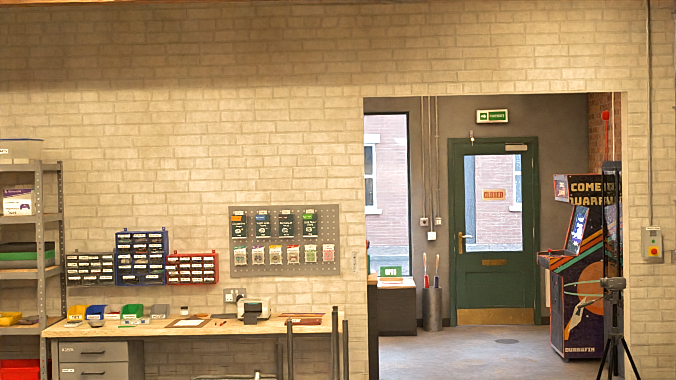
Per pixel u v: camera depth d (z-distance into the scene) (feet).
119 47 20.849
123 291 20.986
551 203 36.086
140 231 20.769
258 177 20.860
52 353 19.349
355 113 20.773
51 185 20.963
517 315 36.229
